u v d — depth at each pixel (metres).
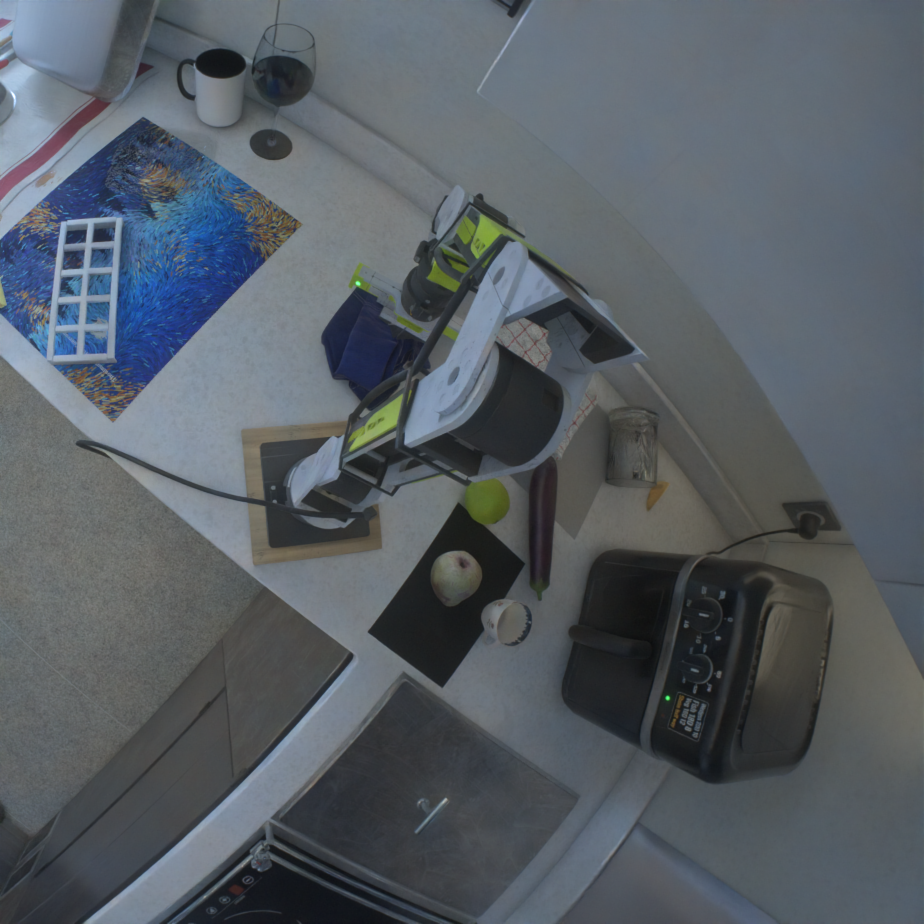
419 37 0.442
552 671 0.573
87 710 1.385
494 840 0.514
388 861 0.511
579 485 0.623
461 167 0.577
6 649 1.412
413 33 0.442
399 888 0.507
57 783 1.329
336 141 0.693
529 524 0.597
